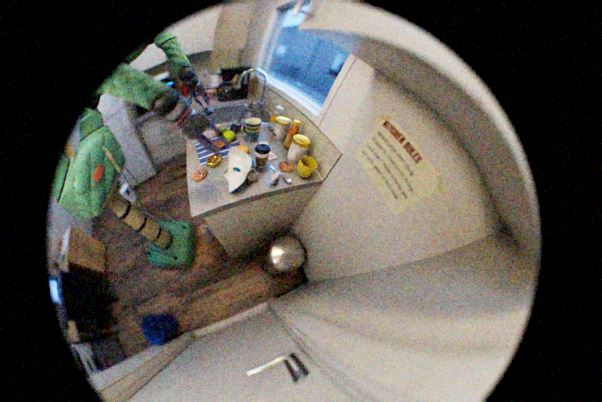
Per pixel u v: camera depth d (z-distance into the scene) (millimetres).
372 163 399
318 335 282
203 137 305
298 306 650
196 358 487
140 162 857
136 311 749
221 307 1112
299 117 577
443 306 129
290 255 992
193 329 953
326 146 537
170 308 934
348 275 759
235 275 1242
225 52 462
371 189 453
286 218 946
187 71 157
